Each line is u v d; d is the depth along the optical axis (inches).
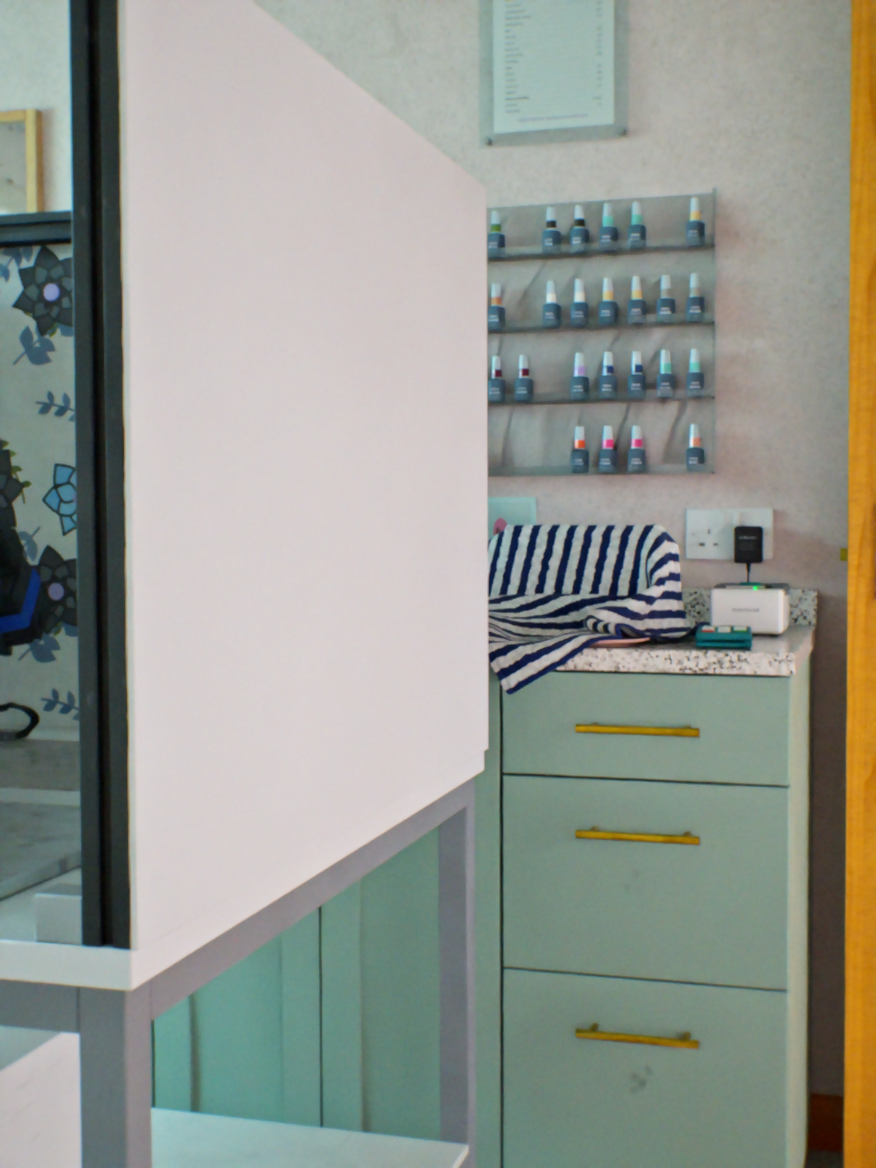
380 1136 81.95
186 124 46.41
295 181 54.86
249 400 51.10
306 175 55.88
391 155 65.26
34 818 60.43
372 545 63.27
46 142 116.67
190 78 46.65
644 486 104.46
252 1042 91.78
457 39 106.94
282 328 53.80
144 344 43.92
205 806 48.07
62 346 87.84
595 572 93.19
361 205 61.65
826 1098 102.42
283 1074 90.93
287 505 54.37
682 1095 83.98
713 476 103.07
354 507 61.13
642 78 103.32
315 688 57.15
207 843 48.23
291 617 54.82
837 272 100.16
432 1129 88.66
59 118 116.26
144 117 43.82
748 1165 83.08
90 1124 45.00
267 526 52.65
